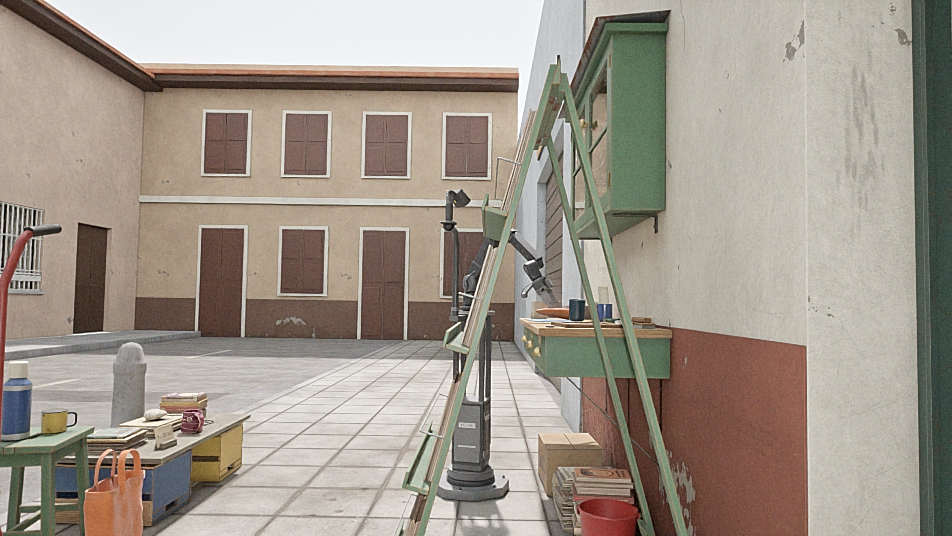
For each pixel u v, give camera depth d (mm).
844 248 1255
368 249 14518
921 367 1230
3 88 10537
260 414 4953
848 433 1238
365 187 14677
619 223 2667
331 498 2895
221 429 3073
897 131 1265
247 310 14543
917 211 1248
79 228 12697
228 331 14453
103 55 12617
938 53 1245
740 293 1581
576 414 4292
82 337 11730
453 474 2993
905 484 1233
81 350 10216
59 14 11128
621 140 2272
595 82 2638
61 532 2431
